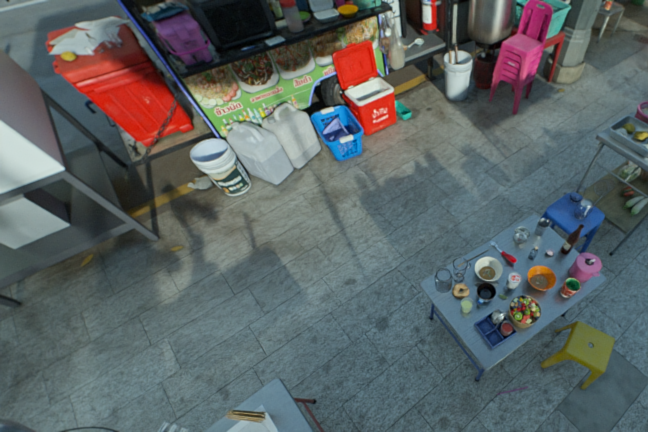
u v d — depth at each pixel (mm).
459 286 1568
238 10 1898
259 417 1250
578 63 3340
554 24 2919
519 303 1436
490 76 3270
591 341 1685
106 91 2001
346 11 2278
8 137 1549
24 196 1920
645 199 2176
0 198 1690
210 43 2057
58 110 2300
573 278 1522
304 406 1643
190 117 2546
